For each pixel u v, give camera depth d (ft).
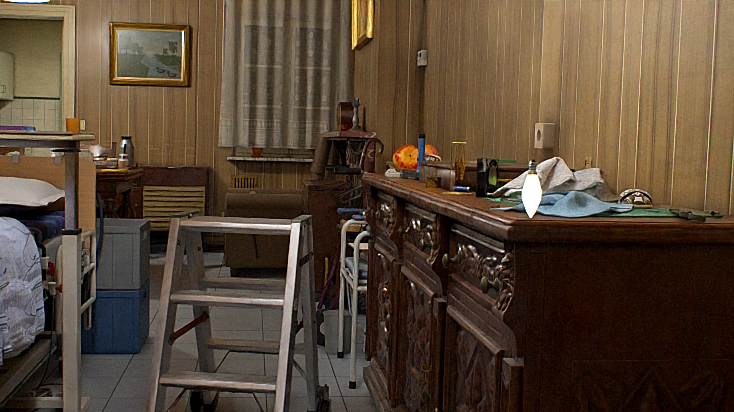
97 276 13.095
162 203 24.582
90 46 25.310
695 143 6.199
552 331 4.968
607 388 5.027
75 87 25.349
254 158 25.668
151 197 24.527
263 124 25.478
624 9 7.439
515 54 10.558
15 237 8.515
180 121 25.836
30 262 8.822
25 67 39.418
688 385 5.096
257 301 8.757
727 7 5.793
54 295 10.347
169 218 24.643
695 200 6.185
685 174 6.337
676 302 5.056
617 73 7.567
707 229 4.943
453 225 6.783
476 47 12.427
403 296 8.826
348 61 25.532
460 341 6.533
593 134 8.085
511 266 4.967
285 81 26.250
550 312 4.957
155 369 8.634
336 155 21.344
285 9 25.112
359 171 14.022
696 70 6.199
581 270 4.961
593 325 4.999
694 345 5.095
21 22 39.230
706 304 5.083
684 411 5.113
